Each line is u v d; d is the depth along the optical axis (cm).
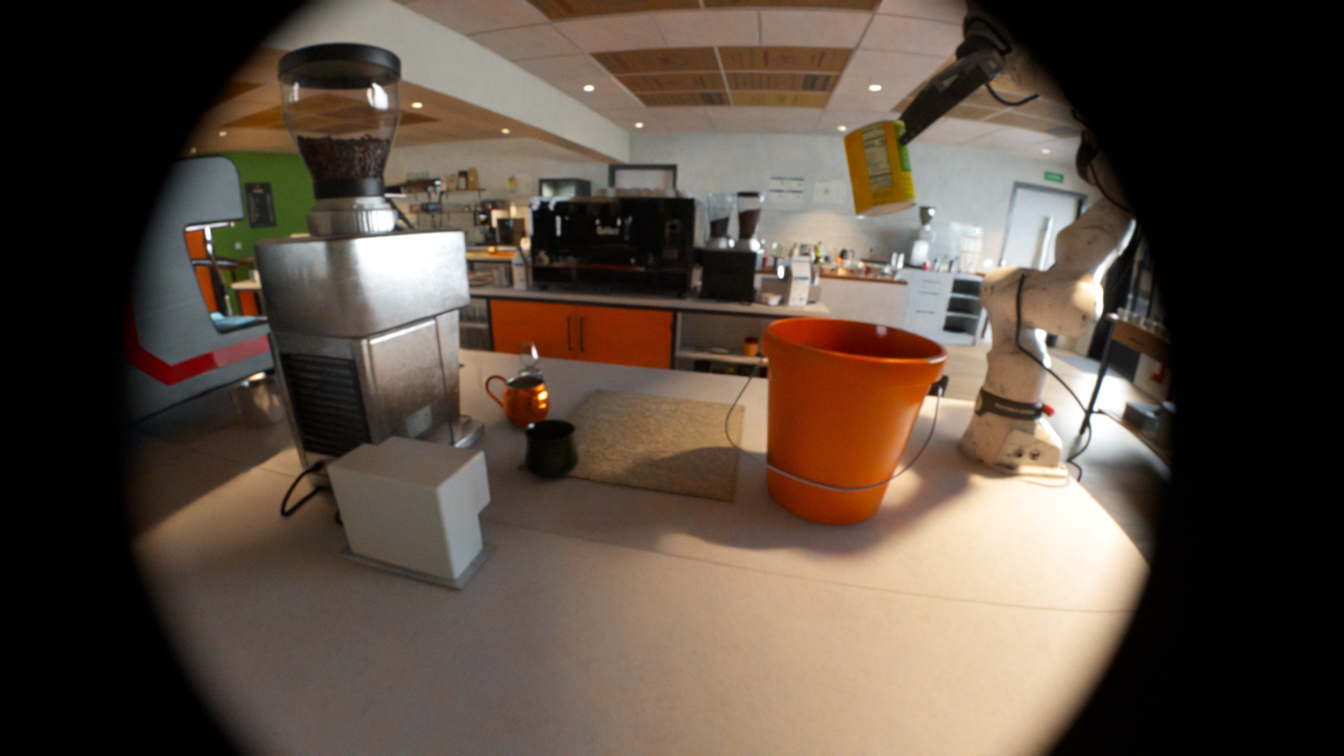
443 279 75.7
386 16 207.7
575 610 53.6
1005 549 63.8
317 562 58.3
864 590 57.1
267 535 62.5
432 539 54.8
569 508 72.5
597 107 479.6
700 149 621.0
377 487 53.9
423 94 264.6
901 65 289.2
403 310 67.6
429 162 718.7
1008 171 533.3
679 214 246.5
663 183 659.8
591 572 59.5
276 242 57.8
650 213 249.9
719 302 258.2
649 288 265.7
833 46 272.0
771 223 635.3
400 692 42.2
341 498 56.5
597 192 256.1
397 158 728.6
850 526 69.7
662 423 102.6
